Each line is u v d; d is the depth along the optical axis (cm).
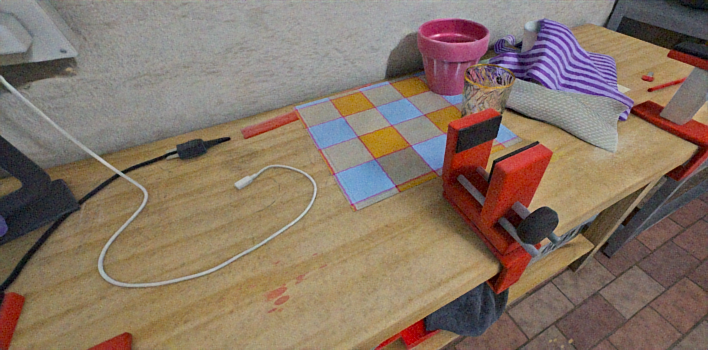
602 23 105.3
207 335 33.9
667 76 74.2
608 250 135.5
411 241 42.3
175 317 35.3
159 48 50.4
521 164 32.6
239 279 38.5
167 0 47.3
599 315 119.6
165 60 51.8
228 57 55.9
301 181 50.4
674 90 69.6
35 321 35.4
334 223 44.5
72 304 36.6
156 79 53.2
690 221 150.8
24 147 50.5
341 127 60.4
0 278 39.1
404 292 37.2
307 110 64.6
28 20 38.7
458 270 39.2
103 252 41.0
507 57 69.0
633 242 142.5
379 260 40.3
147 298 36.9
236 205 46.9
